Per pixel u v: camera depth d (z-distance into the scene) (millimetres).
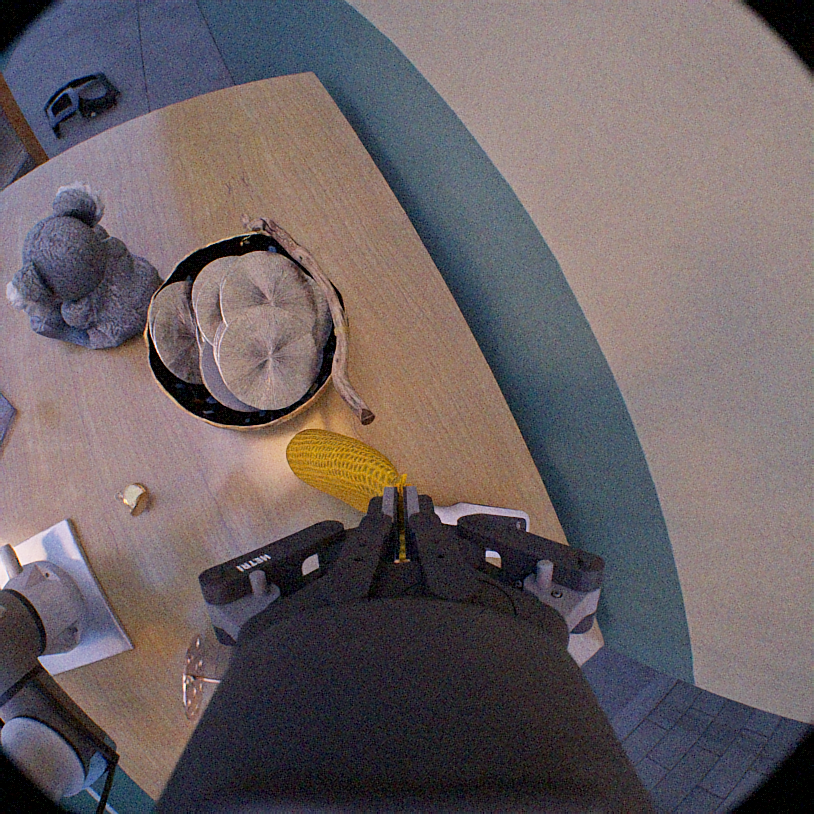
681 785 766
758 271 190
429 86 405
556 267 395
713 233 213
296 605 87
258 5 683
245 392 324
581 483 515
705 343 264
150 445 394
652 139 217
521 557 109
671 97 178
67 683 287
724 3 81
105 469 371
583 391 442
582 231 338
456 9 282
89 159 411
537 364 504
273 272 345
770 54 82
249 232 357
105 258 314
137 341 407
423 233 611
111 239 328
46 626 241
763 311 199
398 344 500
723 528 297
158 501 386
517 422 611
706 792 627
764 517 243
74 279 273
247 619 87
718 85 137
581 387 443
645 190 251
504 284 492
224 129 485
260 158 493
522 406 579
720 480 290
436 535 114
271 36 726
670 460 348
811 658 170
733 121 146
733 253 205
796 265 157
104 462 372
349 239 508
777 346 197
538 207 373
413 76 416
